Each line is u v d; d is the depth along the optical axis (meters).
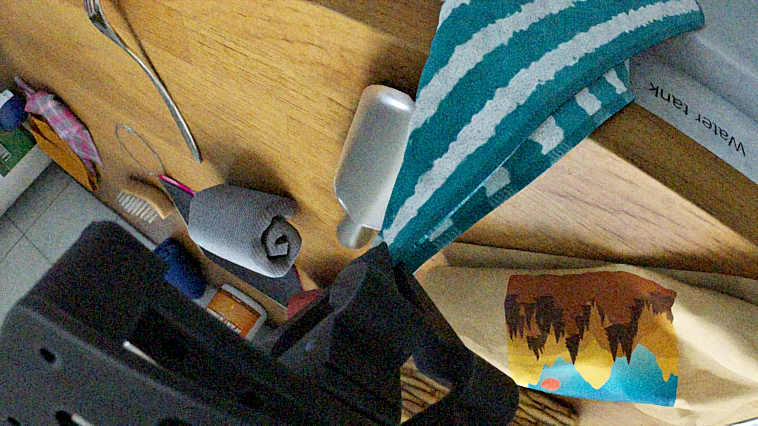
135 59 0.286
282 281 0.493
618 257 0.204
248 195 0.338
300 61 0.220
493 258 0.256
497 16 0.179
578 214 0.199
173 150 0.396
